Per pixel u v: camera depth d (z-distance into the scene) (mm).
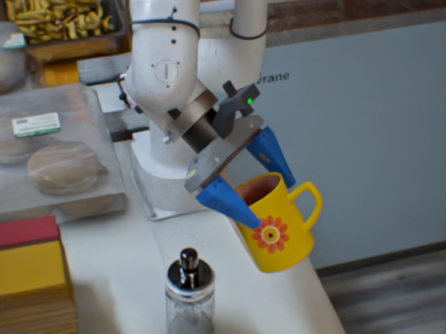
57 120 1301
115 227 1305
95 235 1290
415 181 2259
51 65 1707
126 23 1629
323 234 2279
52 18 1703
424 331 2313
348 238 2321
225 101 949
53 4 1885
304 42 1868
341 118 2039
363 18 1876
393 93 2039
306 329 1144
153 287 1206
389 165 2191
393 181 2233
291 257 1015
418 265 2514
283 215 1005
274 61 1873
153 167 1304
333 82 1962
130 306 1177
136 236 1289
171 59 930
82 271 1230
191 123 976
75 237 1287
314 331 1143
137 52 935
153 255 1257
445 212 2377
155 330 1143
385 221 2323
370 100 2031
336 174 2152
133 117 1479
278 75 1900
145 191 1331
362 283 2454
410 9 1910
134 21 928
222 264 1240
